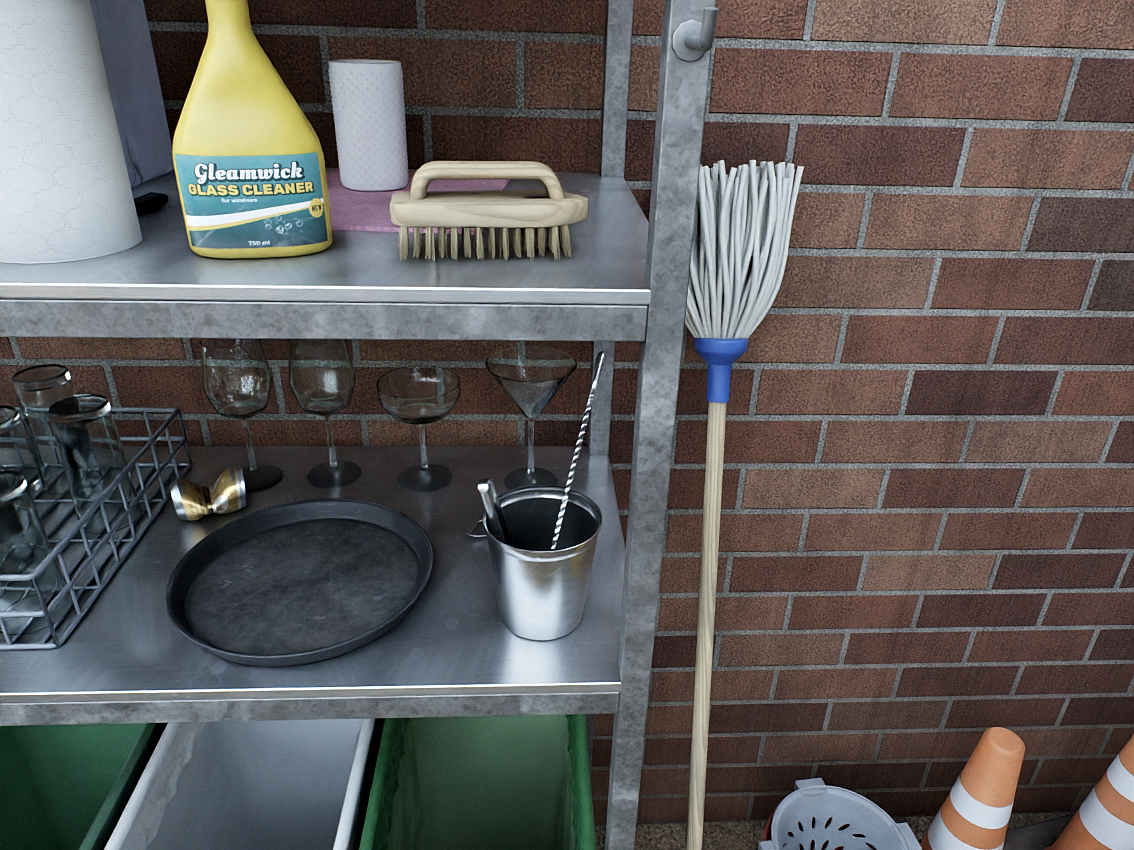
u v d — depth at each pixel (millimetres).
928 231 1095
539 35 959
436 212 598
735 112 1010
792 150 1036
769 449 1243
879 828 1351
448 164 601
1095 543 1363
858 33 975
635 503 656
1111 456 1282
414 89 979
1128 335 1184
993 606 1417
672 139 525
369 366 1145
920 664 1474
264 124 573
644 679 747
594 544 768
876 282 1125
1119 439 1268
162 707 733
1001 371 1201
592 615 831
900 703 1518
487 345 1139
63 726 1282
